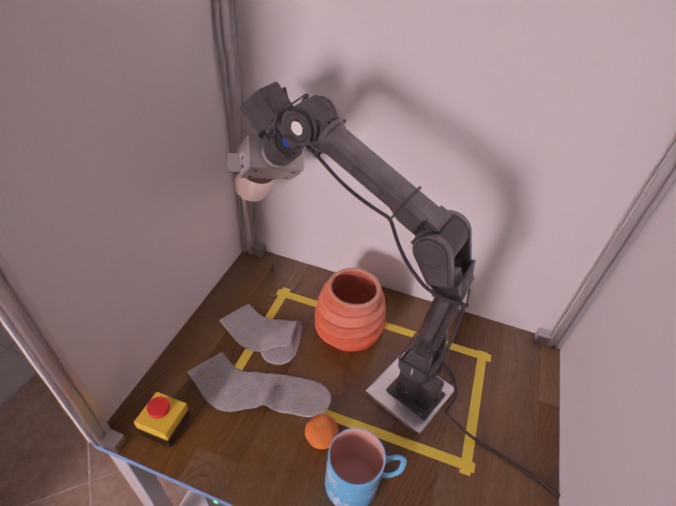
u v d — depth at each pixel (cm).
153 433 83.4
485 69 76.7
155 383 94.9
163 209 86.2
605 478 68.7
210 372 97.3
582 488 75.3
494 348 107.0
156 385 94.6
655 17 64.6
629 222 82.0
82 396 75.0
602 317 88.2
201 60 84.4
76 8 57.4
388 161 94.6
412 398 92.3
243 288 115.7
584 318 97.9
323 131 66.9
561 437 90.9
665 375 60.9
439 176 92.7
